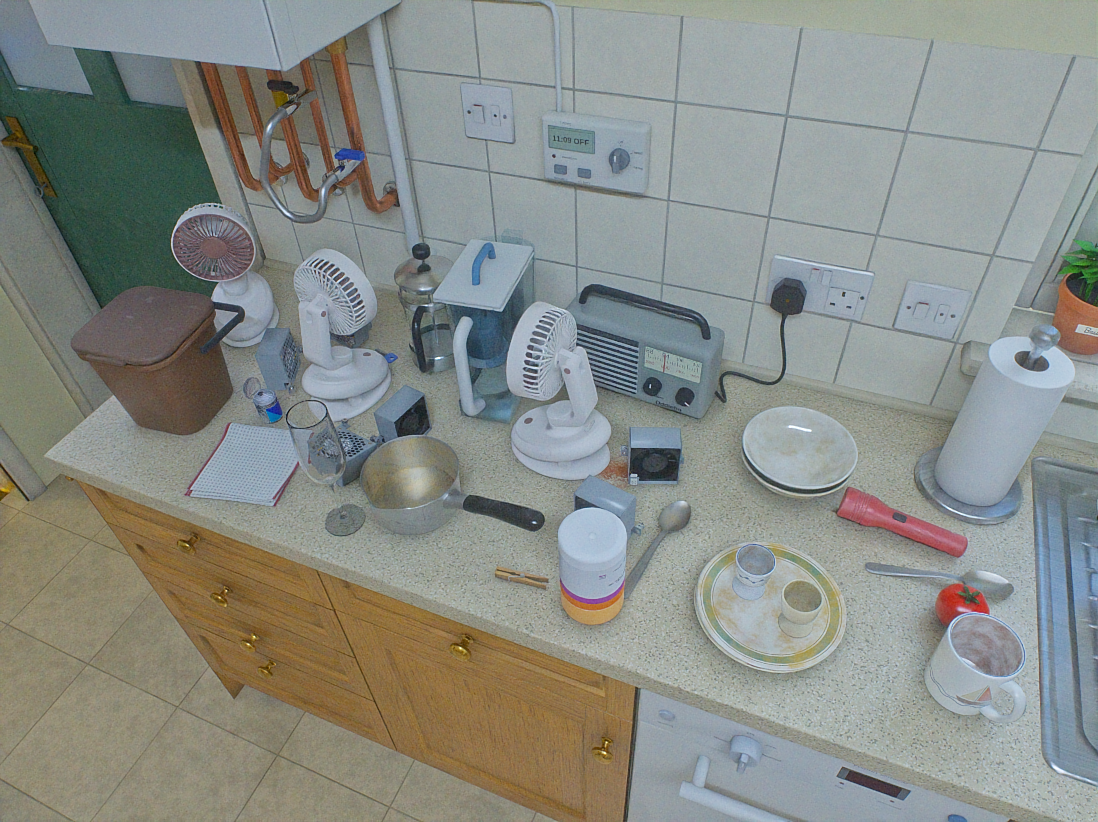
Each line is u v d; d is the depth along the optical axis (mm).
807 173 1036
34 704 1874
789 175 1047
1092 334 1031
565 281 1326
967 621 855
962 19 855
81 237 2147
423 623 1132
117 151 1843
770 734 891
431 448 1137
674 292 1252
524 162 1199
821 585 969
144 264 2128
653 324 1166
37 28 1695
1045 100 868
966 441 1010
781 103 988
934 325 1101
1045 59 841
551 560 1038
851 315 1143
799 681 899
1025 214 959
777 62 956
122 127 1780
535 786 1411
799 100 976
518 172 1216
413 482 1144
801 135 1005
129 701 1872
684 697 911
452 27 1095
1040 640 918
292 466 1175
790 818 1067
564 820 1478
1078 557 1008
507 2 1040
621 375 1225
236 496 1134
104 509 1329
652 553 1027
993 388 942
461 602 996
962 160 947
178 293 1217
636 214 1183
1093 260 1001
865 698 881
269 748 1777
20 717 1850
